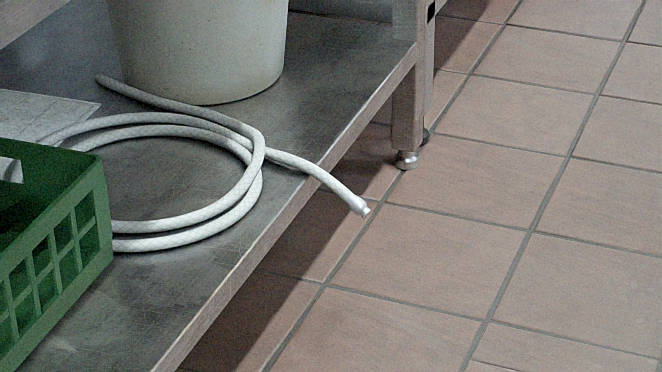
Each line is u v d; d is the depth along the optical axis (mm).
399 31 1742
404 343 1514
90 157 1254
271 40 1594
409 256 1667
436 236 1705
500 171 1843
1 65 1699
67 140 1525
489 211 1754
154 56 1561
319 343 1516
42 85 1648
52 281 1262
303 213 1757
